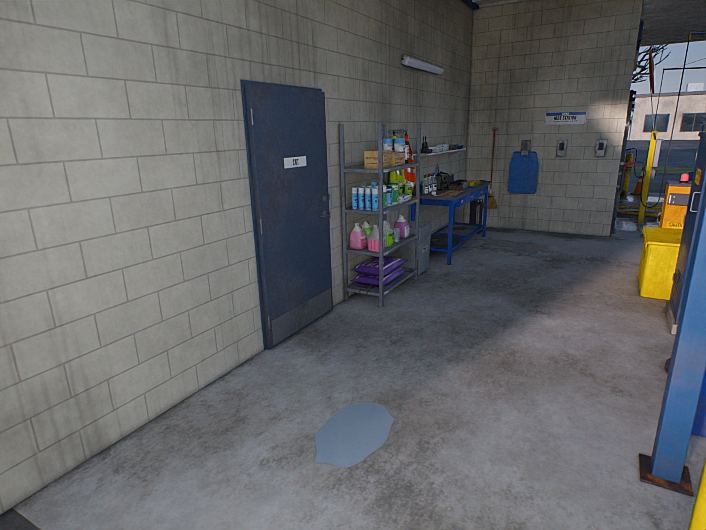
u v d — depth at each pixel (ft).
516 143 25.032
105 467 8.116
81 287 7.819
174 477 7.837
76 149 7.466
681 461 7.261
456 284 17.205
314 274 13.757
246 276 11.415
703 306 6.570
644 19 28.164
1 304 6.802
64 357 7.713
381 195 14.120
